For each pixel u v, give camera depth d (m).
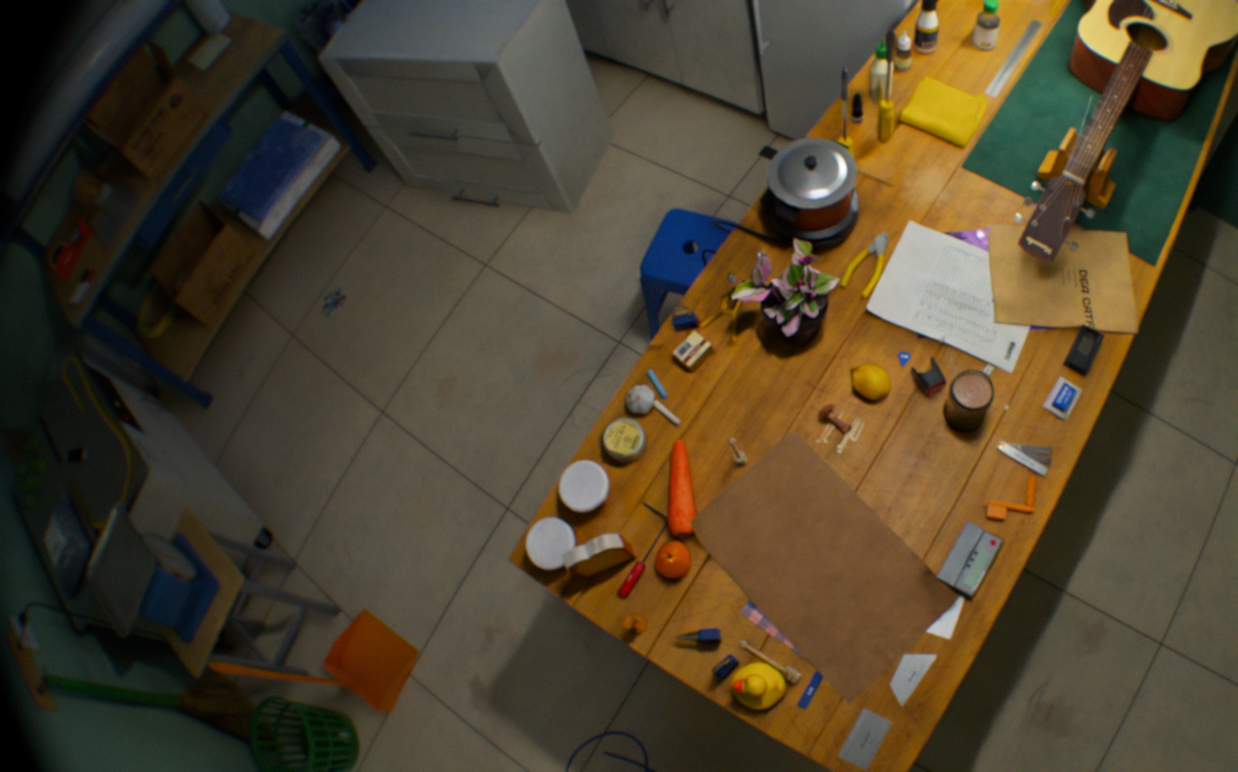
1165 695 1.991
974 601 1.252
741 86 2.421
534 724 1.989
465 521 2.179
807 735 1.186
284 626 2.061
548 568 1.223
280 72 2.453
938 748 1.967
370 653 2.039
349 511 2.189
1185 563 2.111
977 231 1.470
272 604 2.084
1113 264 1.445
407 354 2.361
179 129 1.722
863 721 1.191
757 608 1.252
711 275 1.449
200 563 1.539
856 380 1.332
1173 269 2.420
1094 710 1.987
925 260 1.450
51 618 1.270
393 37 1.867
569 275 2.437
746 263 1.456
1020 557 1.273
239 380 2.351
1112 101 1.436
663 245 1.945
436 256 2.482
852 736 1.183
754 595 1.257
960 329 1.396
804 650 1.226
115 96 1.532
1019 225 1.477
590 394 2.302
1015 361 1.384
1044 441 1.337
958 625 1.240
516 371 2.332
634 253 2.457
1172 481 2.191
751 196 2.518
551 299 2.410
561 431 2.266
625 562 1.279
